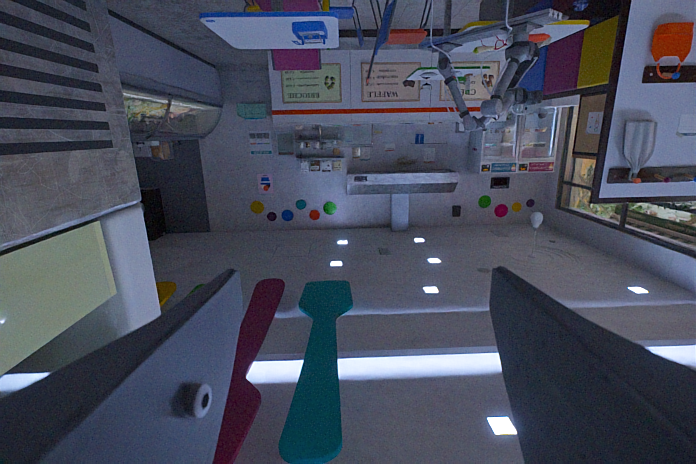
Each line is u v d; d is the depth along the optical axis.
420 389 2.937
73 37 0.395
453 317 3.719
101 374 0.052
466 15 3.996
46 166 0.355
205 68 5.953
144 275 0.524
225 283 0.085
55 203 0.365
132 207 0.507
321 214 7.444
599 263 5.349
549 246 6.164
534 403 0.072
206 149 7.014
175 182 7.161
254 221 7.431
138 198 0.514
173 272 5.304
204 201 7.283
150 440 0.057
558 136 6.977
